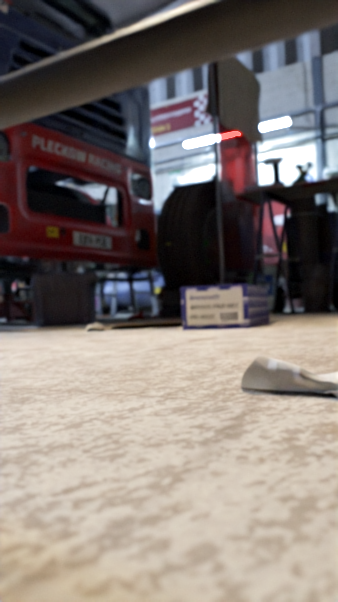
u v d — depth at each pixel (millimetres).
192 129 7891
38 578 139
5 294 4899
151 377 536
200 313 1590
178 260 3624
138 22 8185
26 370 659
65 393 456
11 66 3363
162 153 8165
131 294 5224
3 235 3182
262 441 267
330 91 6833
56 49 3732
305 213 3828
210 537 159
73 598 128
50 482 217
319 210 4003
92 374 585
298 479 207
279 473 215
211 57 177
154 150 8242
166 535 161
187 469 226
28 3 4779
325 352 713
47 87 206
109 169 4078
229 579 134
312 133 6953
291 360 634
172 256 3641
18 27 3449
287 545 151
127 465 236
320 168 6884
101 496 198
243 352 770
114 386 484
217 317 1574
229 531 162
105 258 3949
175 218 3656
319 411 333
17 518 180
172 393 430
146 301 7770
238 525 166
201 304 1590
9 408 395
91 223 3883
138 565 143
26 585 135
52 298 2869
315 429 287
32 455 260
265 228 7169
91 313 2877
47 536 165
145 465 235
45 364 726
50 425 328
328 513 172
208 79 3724
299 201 3850
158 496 195
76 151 3759
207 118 7743
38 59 3553
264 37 166
